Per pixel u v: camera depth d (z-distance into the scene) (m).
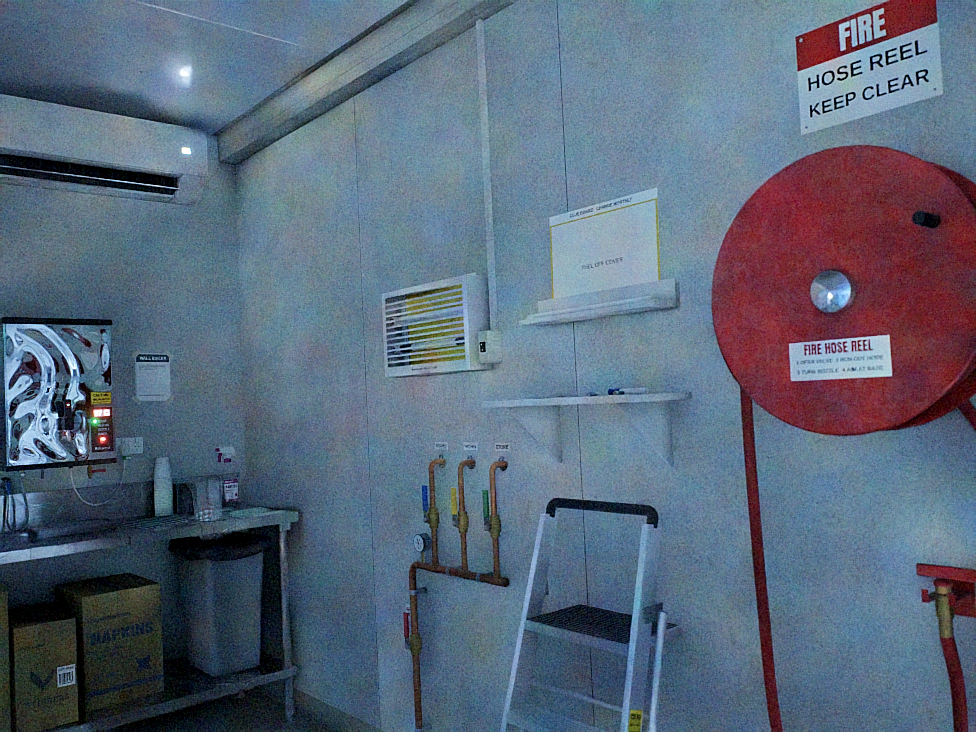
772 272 1.705
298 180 3.641
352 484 3.331
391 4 2.832
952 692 1.563
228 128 3.982
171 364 3.875
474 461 2.743
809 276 1.644
